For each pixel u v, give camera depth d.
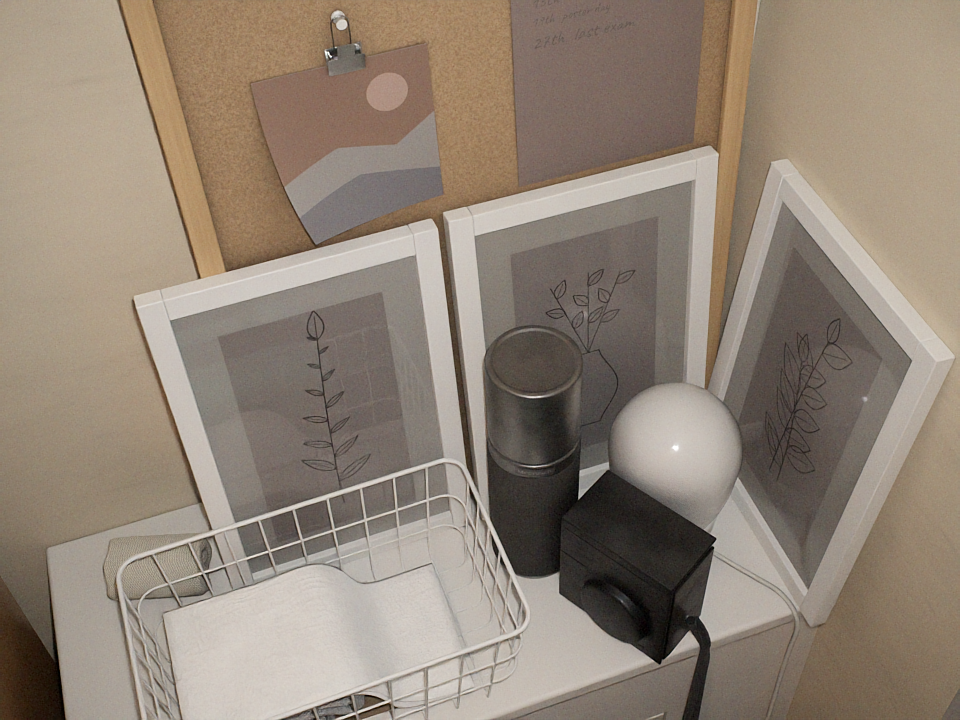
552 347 0.934
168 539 1.071
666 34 0.886
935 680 0.957
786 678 1.212
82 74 0.807
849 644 1.092
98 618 1.080
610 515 0.988
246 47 0.781
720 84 0.936
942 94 0.746
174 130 0.796
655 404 1.019
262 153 0.837
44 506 1.096
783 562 1.076
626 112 0.921
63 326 0.954
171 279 0.958
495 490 1.019
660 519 0.984
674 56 0.902
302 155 0.842
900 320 0.832
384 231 0.910
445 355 0.991
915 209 0.806
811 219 0.912
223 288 0.875
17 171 0.842
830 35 0.848
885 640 1.021
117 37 0.796
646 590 0.964
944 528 0.881
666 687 1.123
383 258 0.908
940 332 0.818
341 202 0.873
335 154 0.854
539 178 0.935
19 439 1.026
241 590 1.013
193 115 0.800
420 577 1.082
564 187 0.939
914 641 0.973
